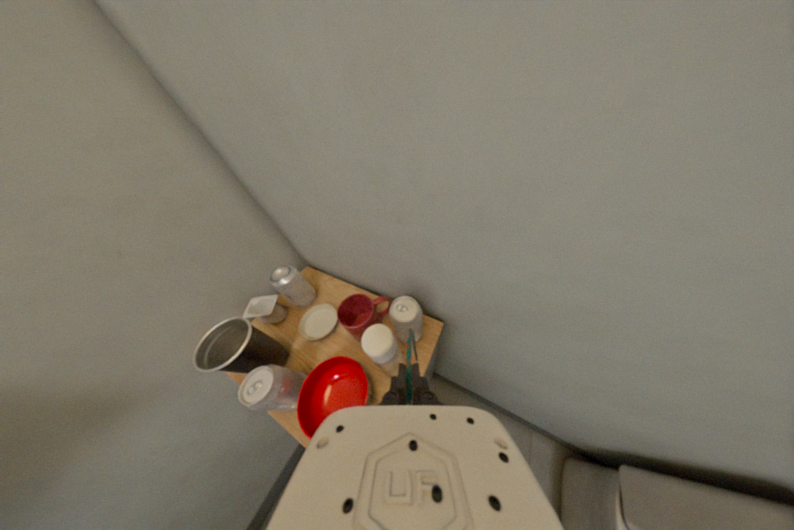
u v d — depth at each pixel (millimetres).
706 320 172
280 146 261
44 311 255
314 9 137
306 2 136
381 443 81
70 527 336
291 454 889
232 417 554
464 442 81
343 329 459
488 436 84
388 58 138
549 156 137
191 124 317
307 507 60
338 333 454
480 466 71
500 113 132
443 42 120
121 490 383
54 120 224
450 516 57
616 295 195
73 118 233
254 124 252
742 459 309
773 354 167
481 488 64
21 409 262
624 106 106
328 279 565
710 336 181
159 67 255
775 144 94
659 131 107
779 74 82
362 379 373
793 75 81
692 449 360
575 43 99
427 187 203
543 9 96
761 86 85
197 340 419
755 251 125
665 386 263
